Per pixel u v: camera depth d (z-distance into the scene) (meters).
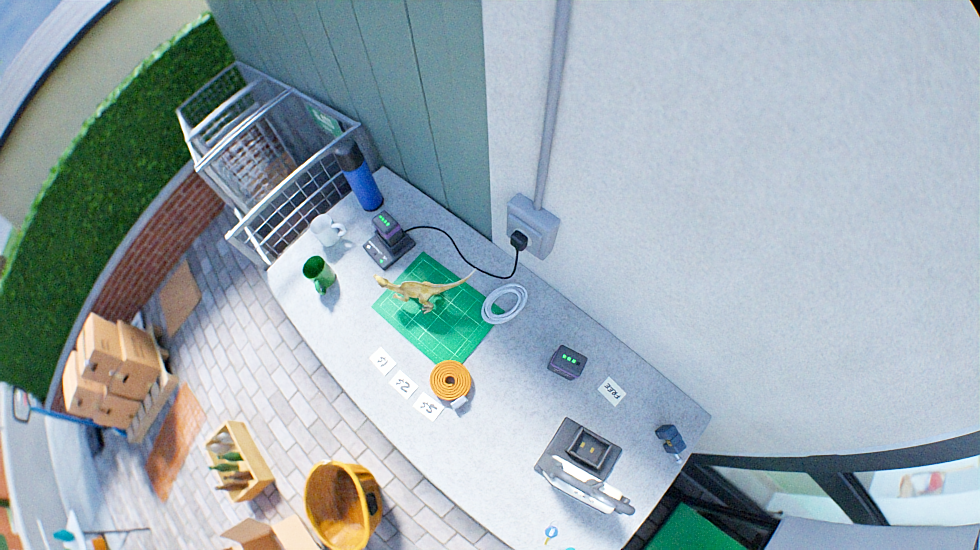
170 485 1.249
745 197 0.290
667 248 0.456
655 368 0.764
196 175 1.750
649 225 0.452
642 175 0.394
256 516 1.240
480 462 0.696
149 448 1.339
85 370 0.873
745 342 0.443
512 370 0.782
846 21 0.071
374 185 0.921
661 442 0.684
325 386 1.558
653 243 0.473
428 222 0.967
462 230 0.950
